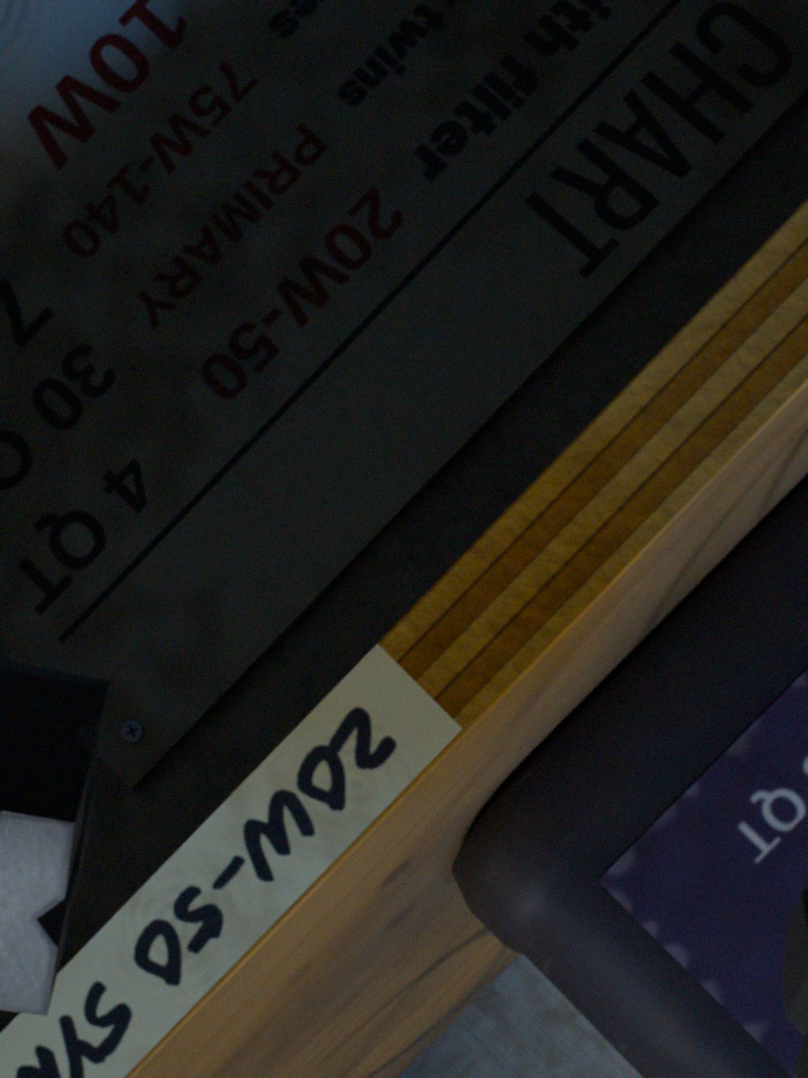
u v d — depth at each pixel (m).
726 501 0.298
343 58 0.529
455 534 0.505
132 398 0.526
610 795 0.317
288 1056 0.360
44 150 0.544
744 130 0.502
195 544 0.515
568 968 0.320
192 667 0.510
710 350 0.286
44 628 0.521
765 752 0.315
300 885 0.285
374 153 0.523
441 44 0.524
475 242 0.512
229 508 0.515
